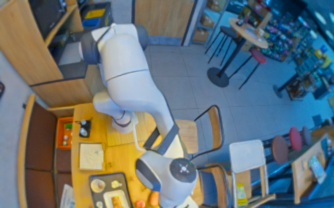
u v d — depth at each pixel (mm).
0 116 441
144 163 337
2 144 435
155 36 2275
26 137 661
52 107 1136
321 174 533
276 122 2146
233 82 2354
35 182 659
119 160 854
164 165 309
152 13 1822
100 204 700
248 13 2298
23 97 702
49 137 982
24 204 442
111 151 870
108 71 277
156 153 366
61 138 1050
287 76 3081
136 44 285
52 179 884
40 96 927
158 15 1870
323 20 1651
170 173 282
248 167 916
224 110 2042
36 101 889
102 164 761
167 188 294
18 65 548
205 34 2386
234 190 817
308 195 465
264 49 3046
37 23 417
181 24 2074
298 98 2597
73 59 906
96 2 1433
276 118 2190
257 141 1027
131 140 911
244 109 2123
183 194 286
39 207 590
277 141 1072
